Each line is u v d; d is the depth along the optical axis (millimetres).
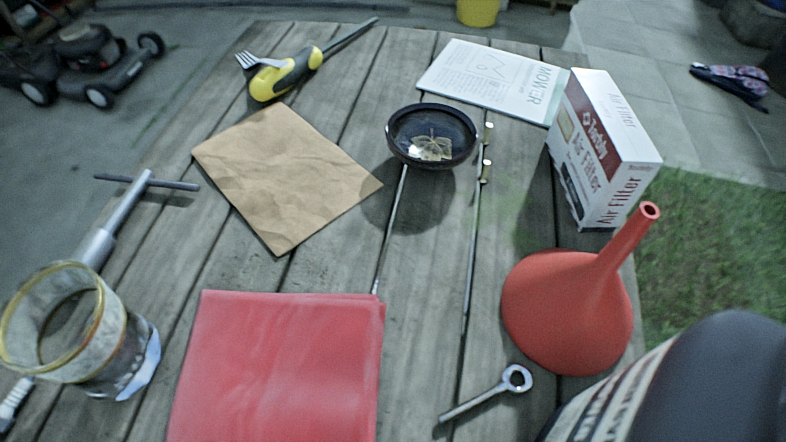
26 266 1228
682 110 1719
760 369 100
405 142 418
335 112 474
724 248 1242
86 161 1535
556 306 282
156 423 271
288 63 454
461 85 499
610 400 175
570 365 286
